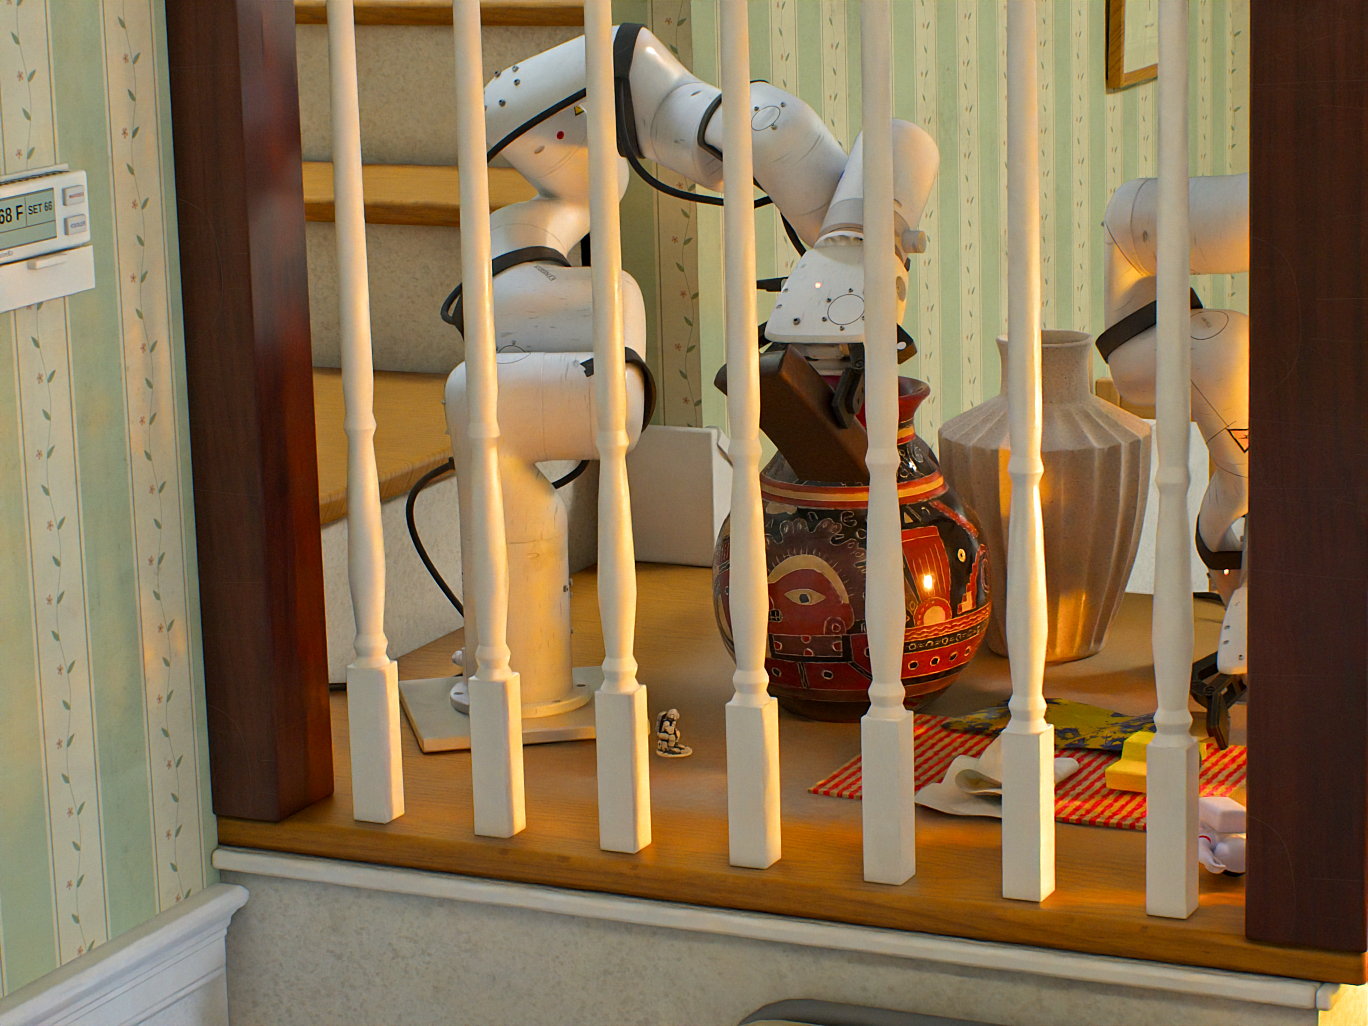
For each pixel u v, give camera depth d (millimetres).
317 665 2929
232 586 2863
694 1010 2764
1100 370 4877
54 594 2697
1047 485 3240
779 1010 2700
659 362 3733
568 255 3754
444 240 3815
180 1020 2896
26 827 2685
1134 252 3064
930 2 4223
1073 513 3249
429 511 3458
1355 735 2478
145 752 2824
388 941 2876
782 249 3881
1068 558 3264
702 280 3702
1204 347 3017
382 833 2862
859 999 2698
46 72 2643
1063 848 2769
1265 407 2457
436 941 2855
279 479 2856
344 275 2796
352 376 2812
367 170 4070
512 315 3159
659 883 2754
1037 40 4564
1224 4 5282
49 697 2700
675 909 2741
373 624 2857
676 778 2987
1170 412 2523
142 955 2789
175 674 2855
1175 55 2469
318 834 2884
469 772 3022
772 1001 2732
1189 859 2591
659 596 3621
